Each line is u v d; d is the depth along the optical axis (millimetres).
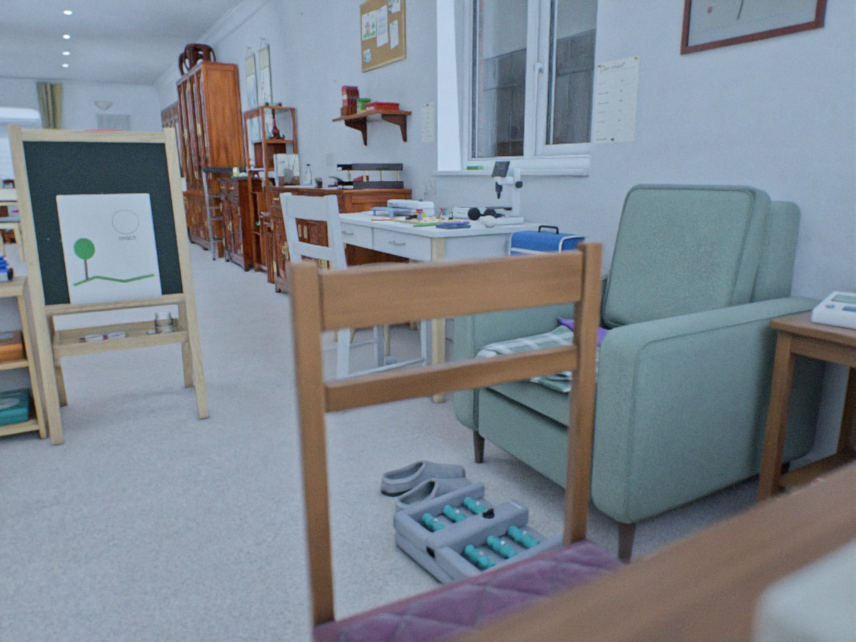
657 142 2221
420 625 658
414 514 1616
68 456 2153
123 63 9570
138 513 1788
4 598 1433
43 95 11052
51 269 2223
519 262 728
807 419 1728
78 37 7733
